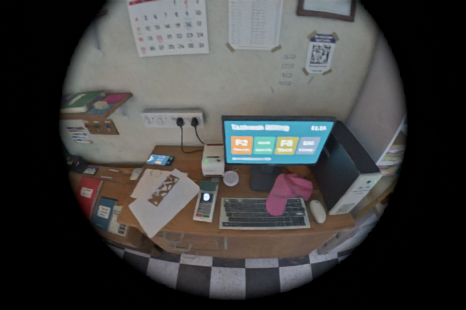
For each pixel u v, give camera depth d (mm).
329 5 517
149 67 696
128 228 793
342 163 549
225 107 814
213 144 846
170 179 775
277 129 576
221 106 811
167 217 624
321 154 710
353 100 761
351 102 768
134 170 1024
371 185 472
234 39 618
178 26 585
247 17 568
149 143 993
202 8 547
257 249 815
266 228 580
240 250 835
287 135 592
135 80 735
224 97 779
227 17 572
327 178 648
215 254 935
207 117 856
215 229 590
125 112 847
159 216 626
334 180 594
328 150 651
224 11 560
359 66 654
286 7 542
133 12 548
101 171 1039
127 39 619
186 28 590
